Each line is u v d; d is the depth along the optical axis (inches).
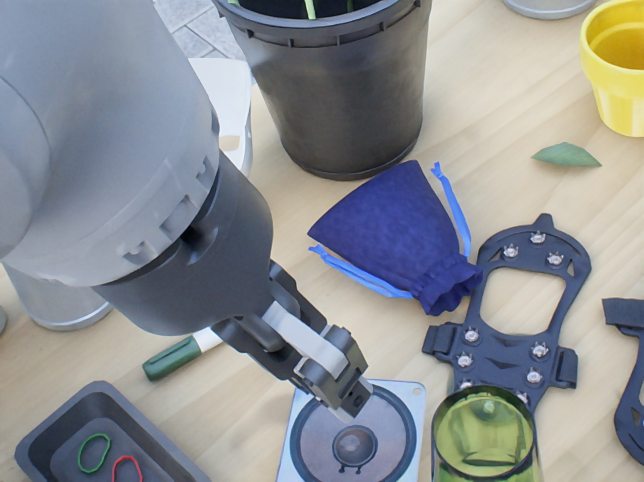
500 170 41.77
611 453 33.60
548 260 38.36
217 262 17.82
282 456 33.27
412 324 37.62
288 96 38.98
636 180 40.63
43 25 13.16
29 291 37.82
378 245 37.75
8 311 40.14
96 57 14.11
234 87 42.04
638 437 33.46
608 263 38.31
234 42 93.94
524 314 37.33
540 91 44.32
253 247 18.38
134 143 15.39
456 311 37.75
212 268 17.80
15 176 12.78
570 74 44.76
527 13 47.18
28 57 12.99
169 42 16.35
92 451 35.76
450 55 46.39
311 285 39.25
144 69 15.38
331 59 36.80
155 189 15.91
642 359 35.23
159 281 17.47
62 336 39.09
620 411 34.11
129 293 17.65
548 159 41.19
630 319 36.05
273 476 34.47
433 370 36.31
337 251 38.66
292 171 43.06
